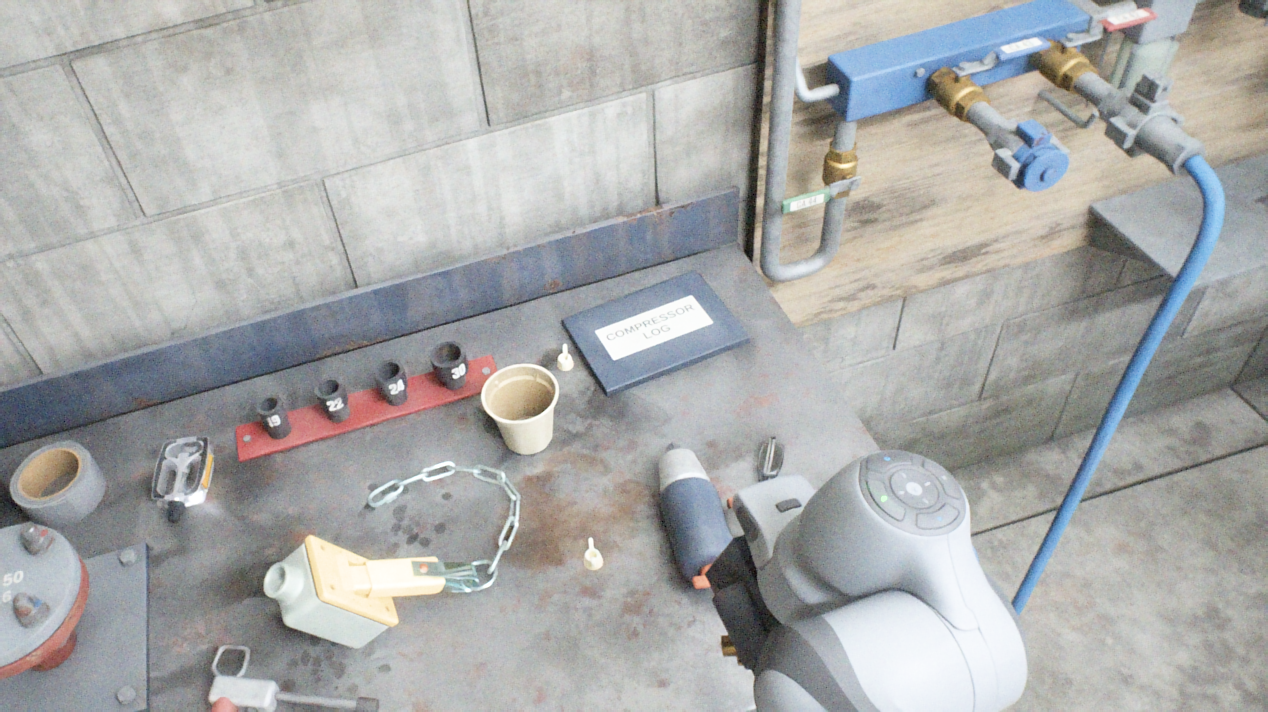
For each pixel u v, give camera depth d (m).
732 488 1.170
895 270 1.640
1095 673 1.842
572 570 1.123
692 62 1.294
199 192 1.243
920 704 0.607
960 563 0.636
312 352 1.404
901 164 1.480
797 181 1.451
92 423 1.461
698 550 1.049
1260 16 1.324
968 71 1.180
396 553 1.171
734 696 0.999
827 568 0.691
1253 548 1.967
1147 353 1.195
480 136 1.292
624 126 1.336
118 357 1.329
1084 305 1.880
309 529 1.213
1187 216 1.597
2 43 1.061
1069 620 1.918
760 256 1.427
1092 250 1.771
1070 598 1.948
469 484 1.226
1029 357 1.953
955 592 0.632
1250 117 1.602
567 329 1.372
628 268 1.446
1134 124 1.108
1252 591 1.908
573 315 1.387
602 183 1.392
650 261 1.448
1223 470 2.095
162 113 1.160
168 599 1.171
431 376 1.352
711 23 1.261
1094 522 2.053
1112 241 1.663
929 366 1.889
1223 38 1.469
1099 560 1.994
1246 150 1.655
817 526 0.691
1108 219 1.617
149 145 1.183
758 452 1.200
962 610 0.631
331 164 1.263
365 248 1.366
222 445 1.327
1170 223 1.591
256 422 1.337
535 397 1.261
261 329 1.353
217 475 1.292
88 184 1.198
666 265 1.452
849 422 1.213
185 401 1.394
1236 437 2.144
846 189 1.326
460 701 1.035
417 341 1.414
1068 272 1.797
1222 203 1.049
